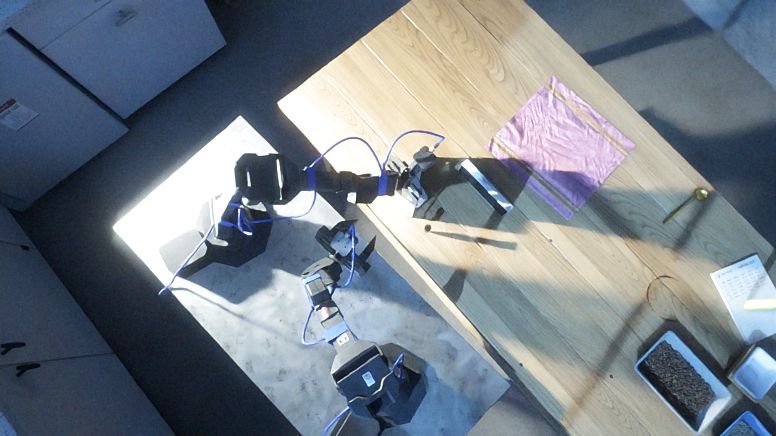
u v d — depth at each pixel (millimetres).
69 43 1761
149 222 1340
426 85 1466
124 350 2185
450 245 1374
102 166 2349
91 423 1610
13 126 1848
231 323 1292
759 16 2578
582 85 1476
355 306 1307
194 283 1310
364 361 895
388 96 1457
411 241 1374
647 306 1351
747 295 1354
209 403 2149
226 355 2190
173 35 2084
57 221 2293
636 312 1347
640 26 2552
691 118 2456
